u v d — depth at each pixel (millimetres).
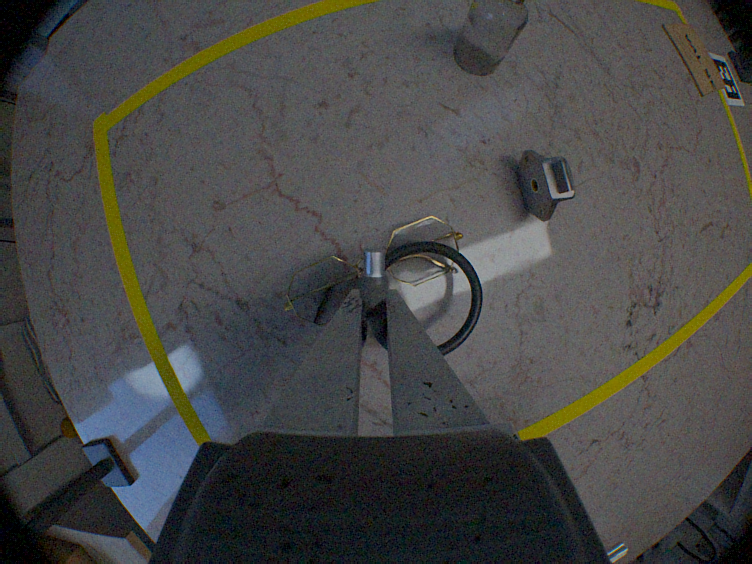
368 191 213
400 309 138
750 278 243
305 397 81
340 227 215
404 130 209
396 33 200
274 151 206
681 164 221
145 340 215
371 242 217
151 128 197
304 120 205
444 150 212
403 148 211
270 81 200
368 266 144
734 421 271
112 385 218
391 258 192
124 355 216
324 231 214
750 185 229
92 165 196
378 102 206
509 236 221
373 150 210
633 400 244
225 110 200
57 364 212
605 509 261
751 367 262
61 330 209
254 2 189
